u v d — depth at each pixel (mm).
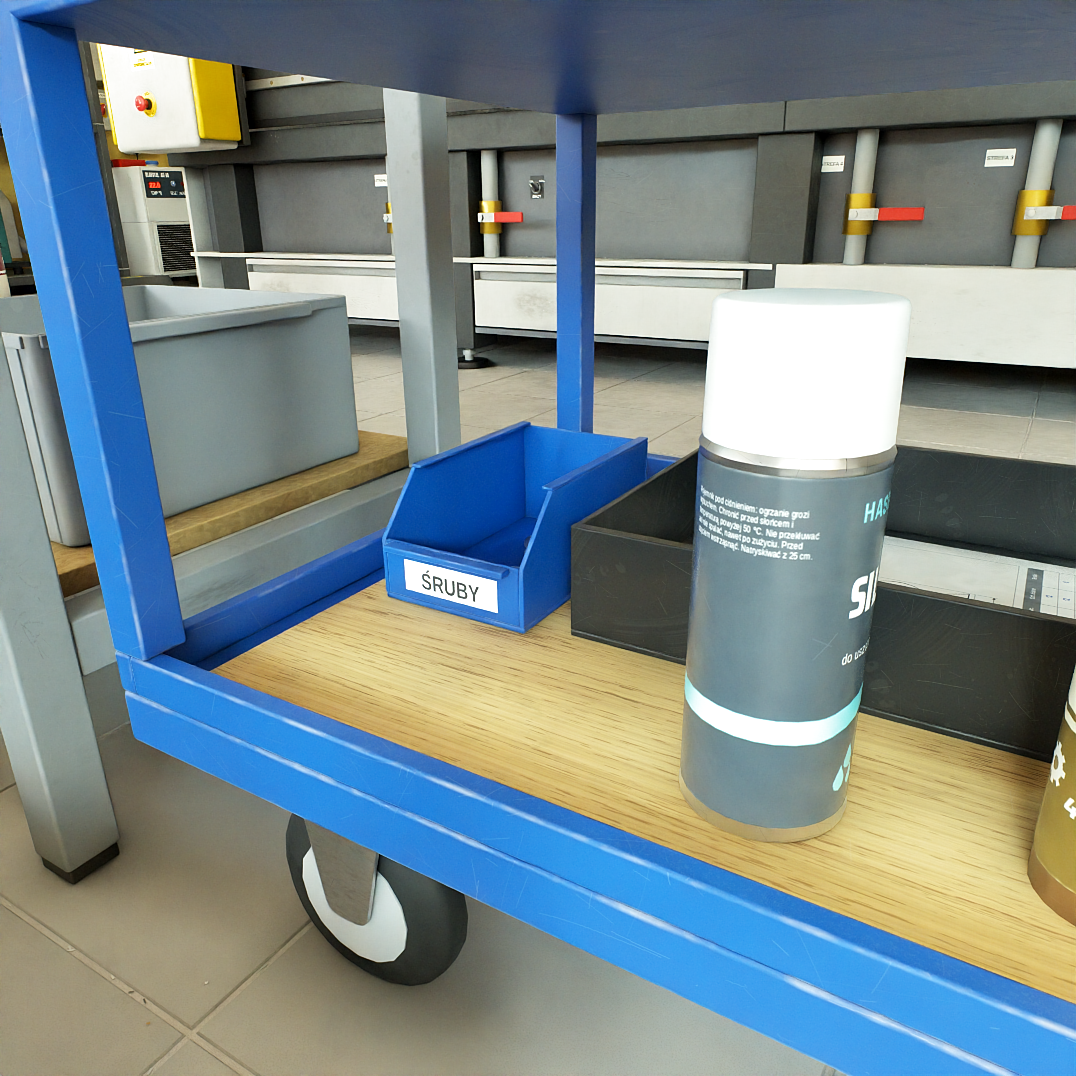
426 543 546
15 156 338
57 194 337
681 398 2008
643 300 2051
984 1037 235
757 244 1877
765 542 279
